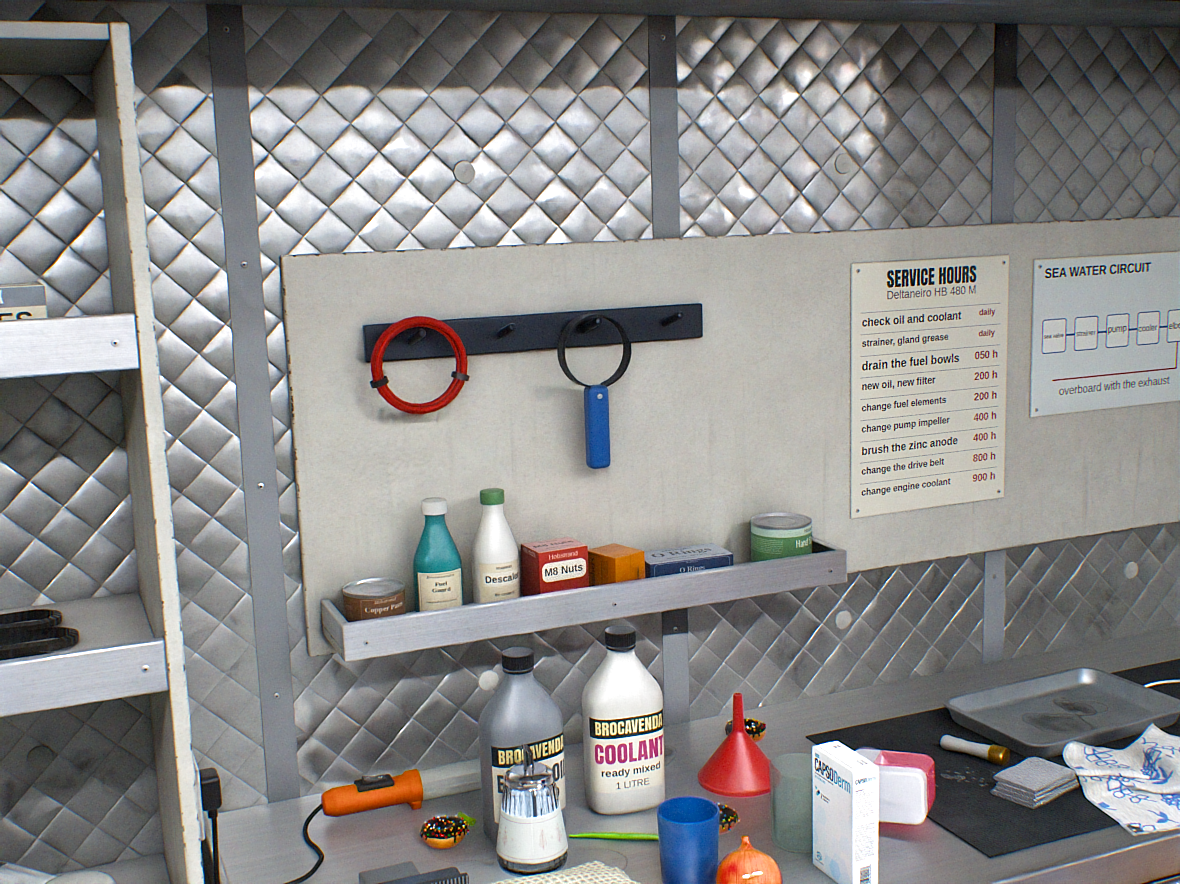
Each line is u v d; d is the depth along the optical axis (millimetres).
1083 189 2243
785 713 2115
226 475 1768
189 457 1746
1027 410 2246
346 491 1817
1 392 1648
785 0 1799
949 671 2276
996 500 2249
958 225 2142
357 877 1639
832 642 2182
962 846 1668
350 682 1876
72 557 1709
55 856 1756
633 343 1949
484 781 1710
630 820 1767
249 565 1797
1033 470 2270
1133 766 1863
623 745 1765
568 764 1949
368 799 1791
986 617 2296
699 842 1559
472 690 1949
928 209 2130
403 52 1775
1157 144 2290
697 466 2020
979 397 2200
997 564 2288
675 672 2074
